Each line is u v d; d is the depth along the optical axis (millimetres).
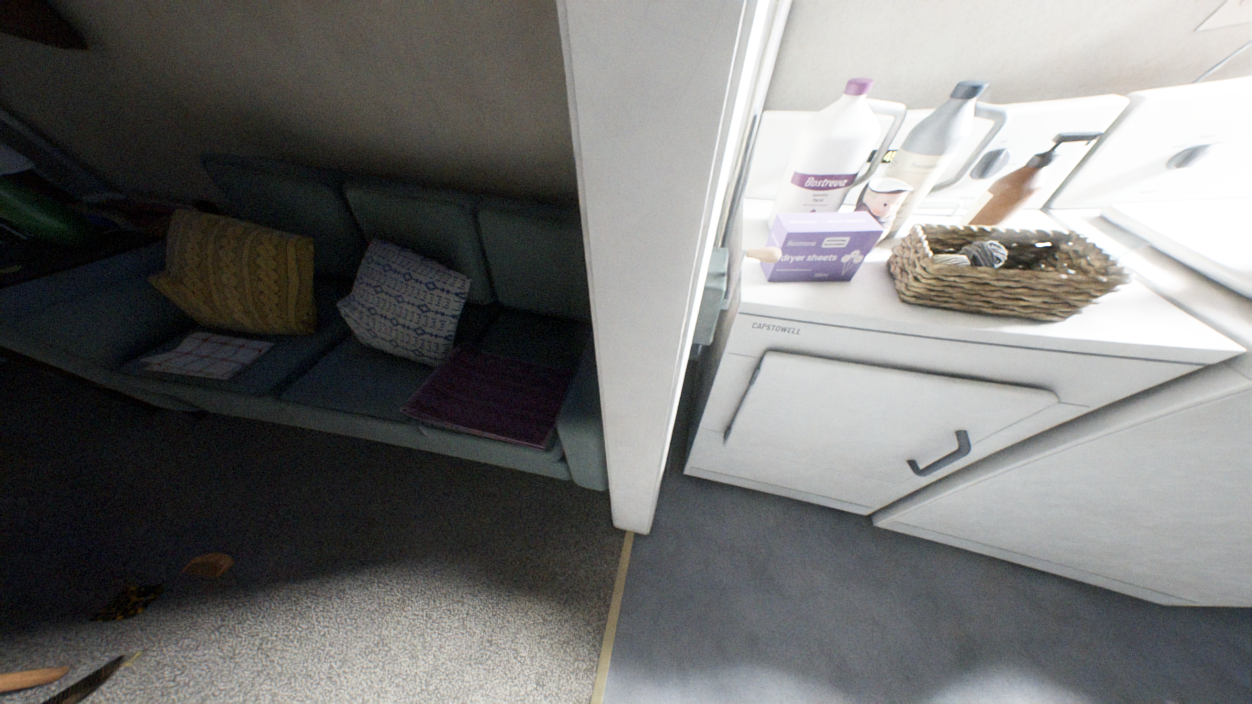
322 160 1434
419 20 1033
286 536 1253
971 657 1067
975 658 1066
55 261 1260
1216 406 632
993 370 686
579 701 976
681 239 345
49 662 1095
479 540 1229
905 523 1181
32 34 1266
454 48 1054
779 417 888
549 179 1261
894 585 1163
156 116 1486
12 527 1315
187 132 1502
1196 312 650
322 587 1154
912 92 917
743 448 1046
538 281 1238
